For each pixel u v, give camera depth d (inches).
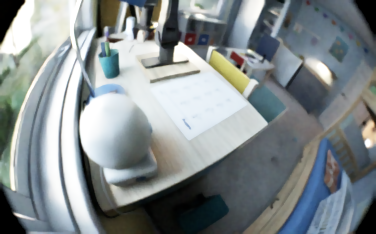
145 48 23.16
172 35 16.05
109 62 13.44
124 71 17.19
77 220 3.66
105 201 7.11
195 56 24.04
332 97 61.71
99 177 8.18
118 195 7.79
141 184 8.88
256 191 36.17
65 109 8.12
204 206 21.87
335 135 33.20
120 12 30.11
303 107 82.48
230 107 16.38
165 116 13.55
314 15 44.73
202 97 16.50
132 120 5.73
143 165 7.71
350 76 38.14
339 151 30.73
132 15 35.50
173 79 17.79
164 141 11.75
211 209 21.61
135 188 8.55
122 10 26.76
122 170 7.13
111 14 37.45
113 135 4.95
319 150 35.09
